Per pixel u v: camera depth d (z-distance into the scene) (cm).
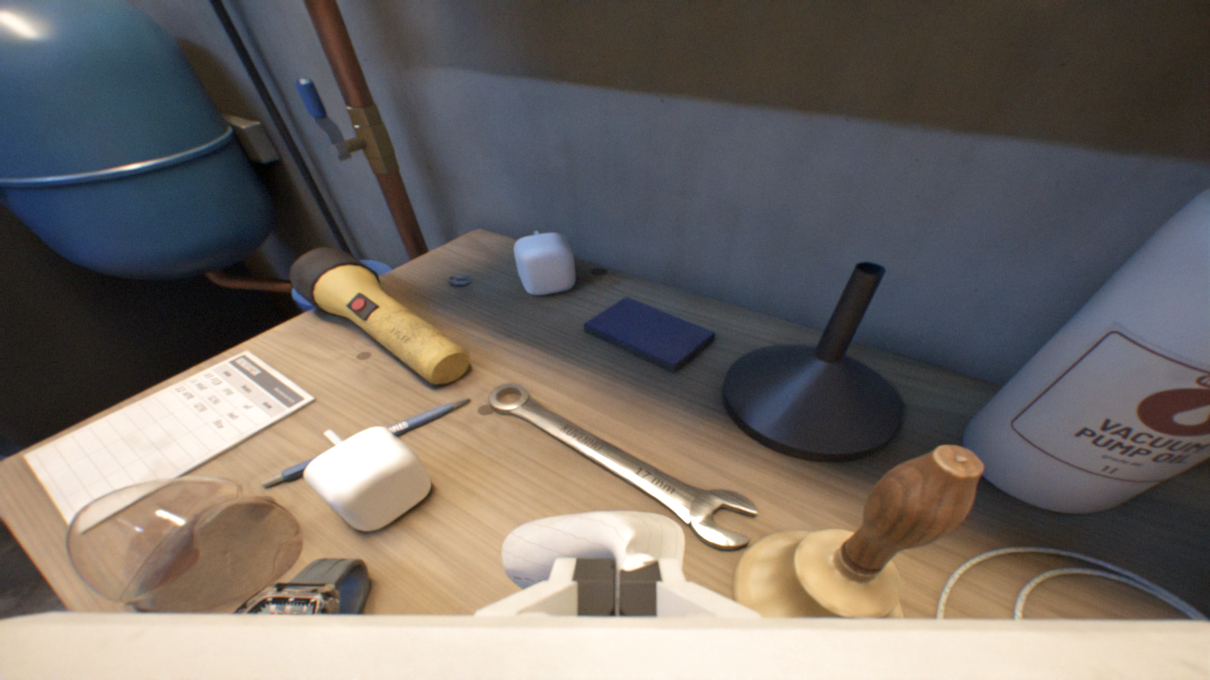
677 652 6.6
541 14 37.3
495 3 38.7
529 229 55.0
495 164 50.9
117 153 56.7
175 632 7.1
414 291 49.0
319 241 88.3
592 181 45.5
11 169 54.5
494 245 56.0
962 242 32.3
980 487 30.5
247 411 36.2
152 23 58.5
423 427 35.2
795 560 22.3
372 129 49.0
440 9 41.8
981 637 6.9
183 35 66.3
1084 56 23.9
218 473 32.4
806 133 33.0
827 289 40.0
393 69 49.5
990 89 26.6
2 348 81.3
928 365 39.2
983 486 30.6
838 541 22.3
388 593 26.2
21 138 52.3
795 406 32.1
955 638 6.9
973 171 29.4
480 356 41.1
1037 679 6.0
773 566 24.5
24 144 52.8
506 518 29.5
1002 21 24.6
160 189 61.1
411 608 25.6
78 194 57.5
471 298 47.8
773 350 36.8
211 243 68.1
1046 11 23.6
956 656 6.5
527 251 43.7
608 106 39.5
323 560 24.5
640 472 31.0
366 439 27.1
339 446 26.7
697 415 35.6
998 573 26.4
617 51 36.1
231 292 105.7
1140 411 22.3
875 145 31.3
